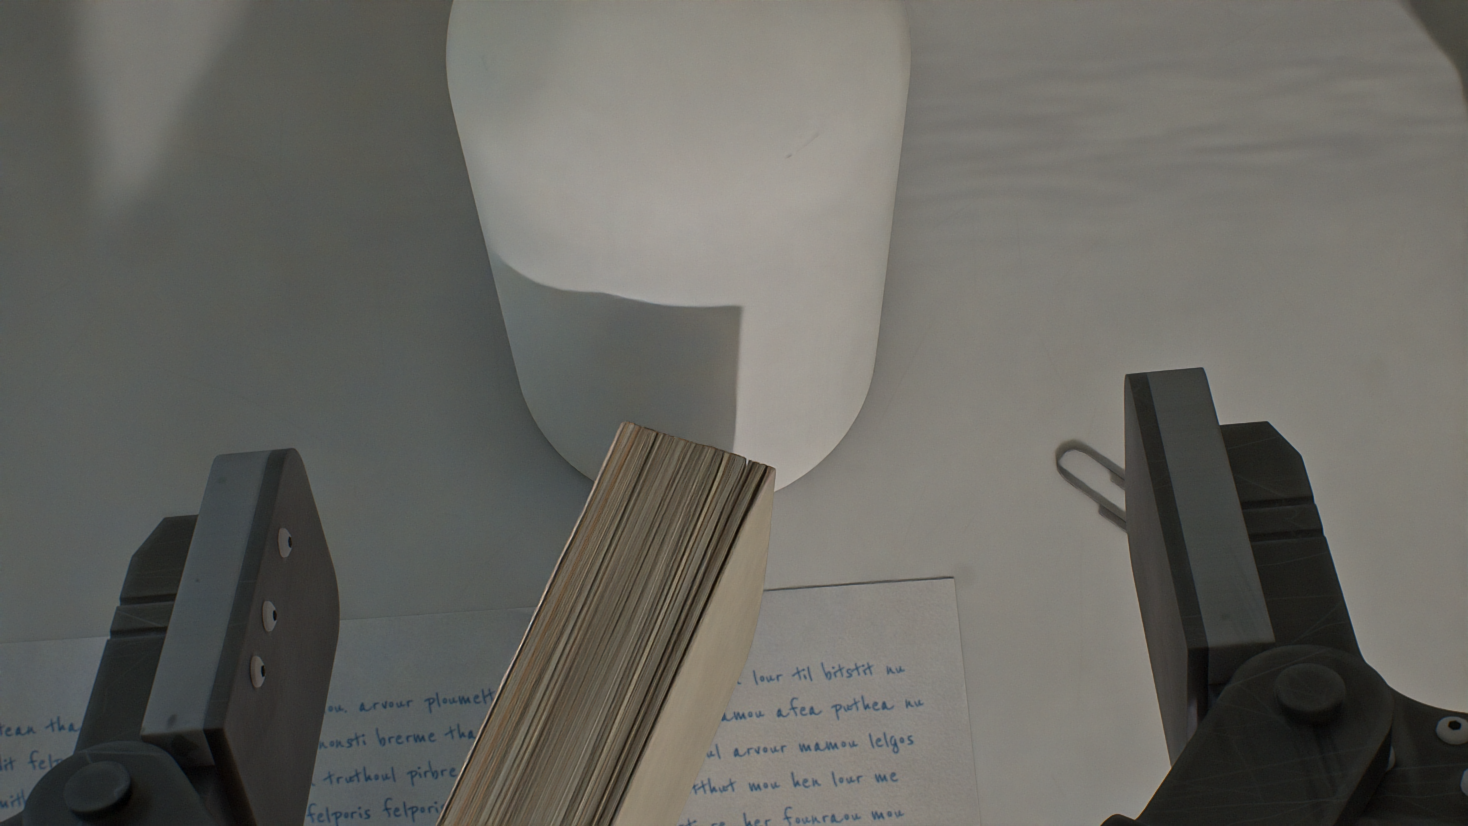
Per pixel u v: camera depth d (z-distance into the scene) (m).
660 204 0.336
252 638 0.195
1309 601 0.188
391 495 0.448
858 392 0.440
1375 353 0.459
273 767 0.197
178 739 0.185
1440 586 0.442
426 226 0.469
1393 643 0.438
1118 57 0.483
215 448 0.452
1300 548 0.193
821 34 0.339
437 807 0.426
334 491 0.449
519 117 0.339
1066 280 0.465
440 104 0.479
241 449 0.452
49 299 0.463
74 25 0.486
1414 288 0.464
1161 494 0.194
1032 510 0.447
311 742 0.210
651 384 0.389
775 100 0.336
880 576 0.443
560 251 0.352
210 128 0.477
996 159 0.475
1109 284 0.465
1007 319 0.462
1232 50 0.484
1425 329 0.461
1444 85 0.481
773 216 0.341
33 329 0.461
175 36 0.485
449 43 0.352
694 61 0.335
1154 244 0.468
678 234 0.339
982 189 0.472
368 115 0.478
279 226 0.469
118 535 0.445
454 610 0.440
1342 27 0.486
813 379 0.406
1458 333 0.461
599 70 0.335
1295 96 0.480
